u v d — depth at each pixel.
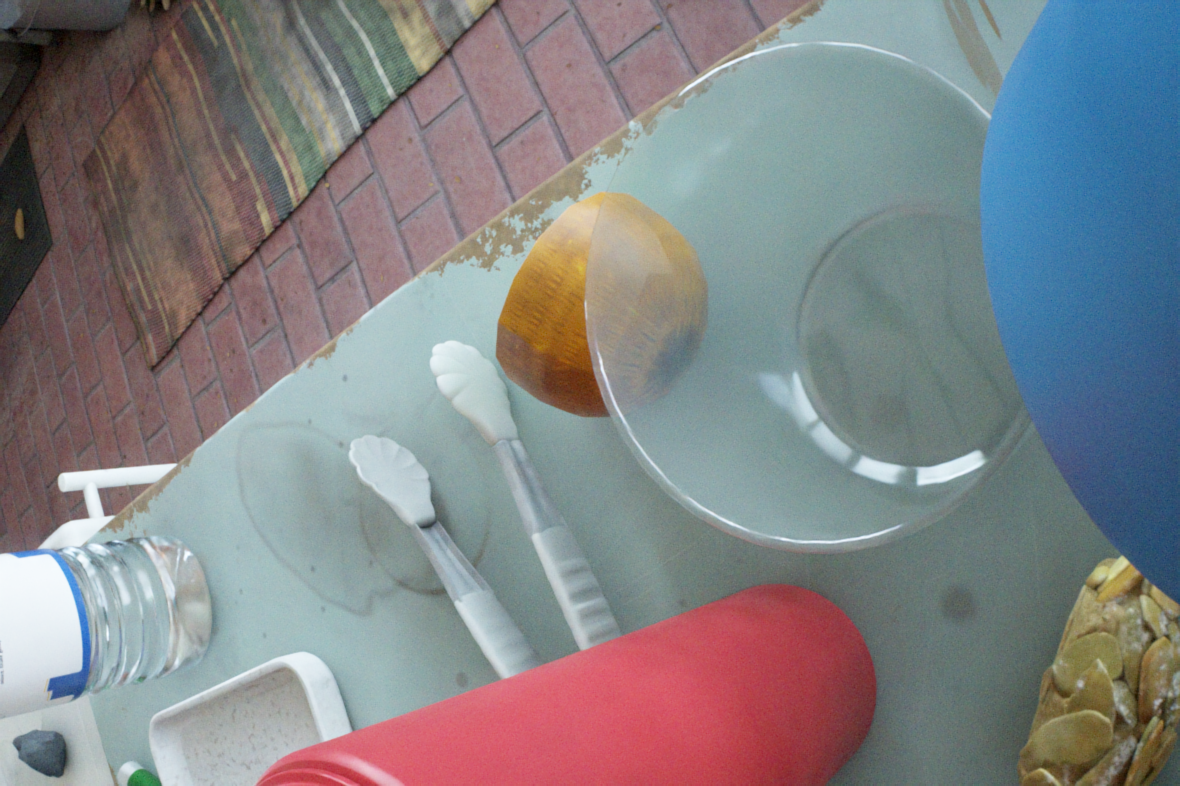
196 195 1.761
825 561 0.217
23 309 2.384
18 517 2.554
